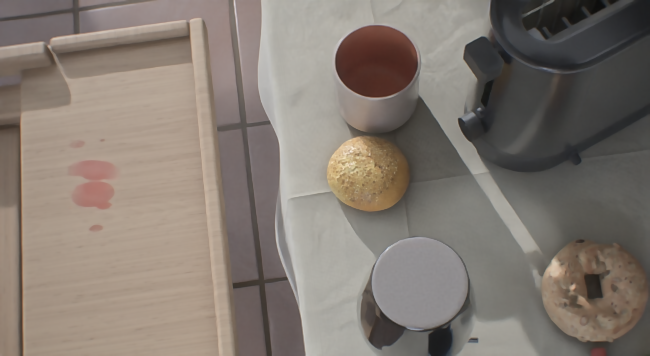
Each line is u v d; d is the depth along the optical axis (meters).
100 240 0.921
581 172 0.910
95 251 0.917
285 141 0.936
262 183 1.733
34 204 0.938
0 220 0.971
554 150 0.863
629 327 0.832
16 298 0.940
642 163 0.911
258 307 1.647
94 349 0.881
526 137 0.836
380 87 0.952
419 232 0.894
